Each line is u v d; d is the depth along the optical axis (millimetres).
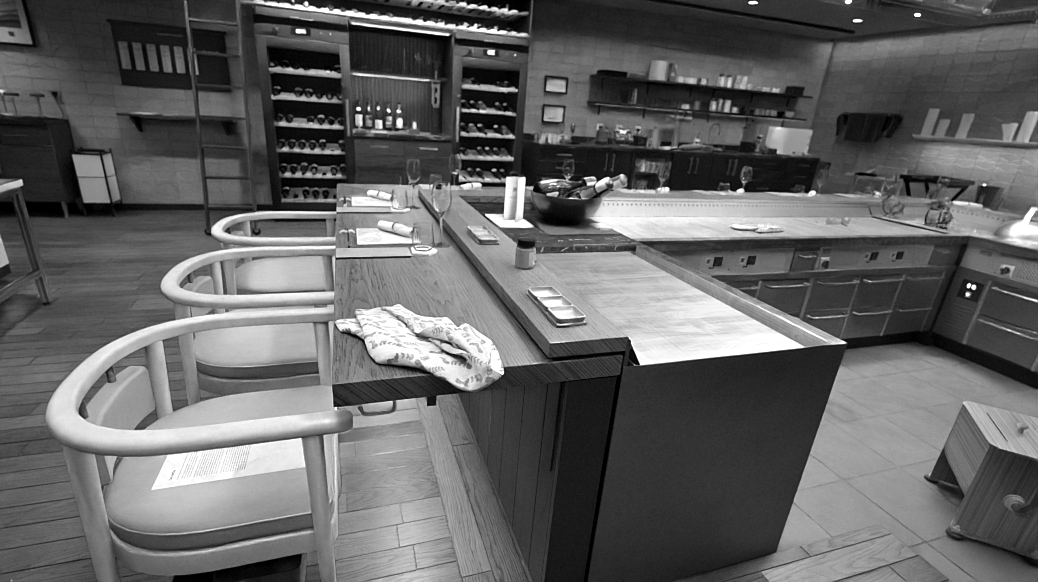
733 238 2386
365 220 2074
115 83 4674
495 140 5944
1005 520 1594
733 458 1312
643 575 1373
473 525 1563
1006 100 5203
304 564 1298
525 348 1063
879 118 6338
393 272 1472
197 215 5057
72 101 4622
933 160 5874
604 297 1557
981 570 1536
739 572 1468
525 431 1335
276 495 1034
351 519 1552
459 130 5231
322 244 2082
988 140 5160
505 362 998
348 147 4953
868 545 1599
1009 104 5181
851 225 3102
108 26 4513
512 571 1417
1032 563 1564
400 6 5159
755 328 1403
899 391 2585
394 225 1832
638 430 1162
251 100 5061
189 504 996
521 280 1345
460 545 1488
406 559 1430
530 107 5976
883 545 1603
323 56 5085
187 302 1415
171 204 5168
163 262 3658
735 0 5149
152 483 1041
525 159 6011
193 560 969
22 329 2553
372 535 1501
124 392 1100
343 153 5015
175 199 5163
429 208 2328
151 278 3343
